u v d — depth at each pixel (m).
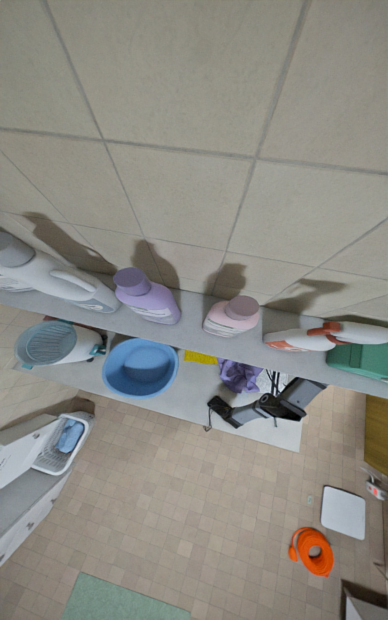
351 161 0.140
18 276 0.287
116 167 0.194
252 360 0.441
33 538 1.271
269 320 0.486
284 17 0.090
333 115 0.119
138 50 0.112
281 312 0.496
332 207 0.180
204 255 0.323
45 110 0.157
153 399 0.882
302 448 1.480
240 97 0.121
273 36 0.096
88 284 0.349
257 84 0.114
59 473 1.248
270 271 0.323
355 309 0.389
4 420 1.033
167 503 1.344
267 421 0.837
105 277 0.553
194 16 0.096
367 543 1.246
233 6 0.091
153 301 0.287
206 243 0.288
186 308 0.504
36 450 1.197
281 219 0.208
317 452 1.467
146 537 1.268
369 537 1.259
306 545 1.199
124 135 0.161
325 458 1.450
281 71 0.107
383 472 1.290
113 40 0.110
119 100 0.138
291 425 0.830
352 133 0.125
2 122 0.176
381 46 0.091
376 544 1.244
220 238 0.267
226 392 0.892
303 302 0.419
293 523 1.292
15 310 0.860
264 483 1.387
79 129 0.165
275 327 0.477
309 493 1.360
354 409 1.597
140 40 0.108
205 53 0.107
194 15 0.096
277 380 0.911
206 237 0.273
